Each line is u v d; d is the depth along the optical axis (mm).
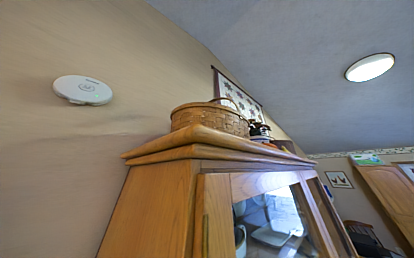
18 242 215
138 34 671
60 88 315
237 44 1316
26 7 370
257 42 1268
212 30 1195
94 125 361
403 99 1505
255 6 1048
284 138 2185
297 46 1237
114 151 368
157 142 199
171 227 148
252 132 751
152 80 597
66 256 240
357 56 1220
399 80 1335
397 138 2095
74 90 332
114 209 302
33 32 356
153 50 701
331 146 2656
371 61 1180
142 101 508
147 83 567
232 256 137
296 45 1231
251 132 756
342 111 1819
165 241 145
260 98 1883
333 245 414
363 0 921
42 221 239
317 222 401
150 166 269
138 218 208
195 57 1054
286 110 1998
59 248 239
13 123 264
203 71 1044
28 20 360
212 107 352
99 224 287
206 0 942
